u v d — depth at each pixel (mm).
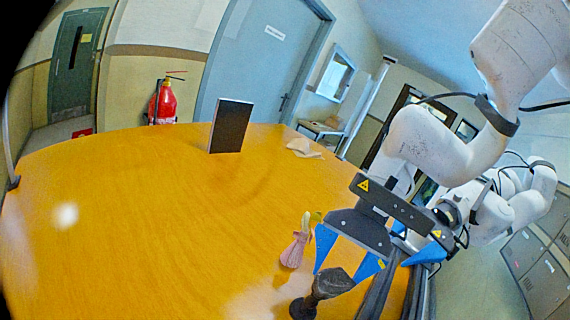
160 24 471
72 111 1351
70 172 254
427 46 1638
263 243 431
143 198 360
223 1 622
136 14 329
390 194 221
